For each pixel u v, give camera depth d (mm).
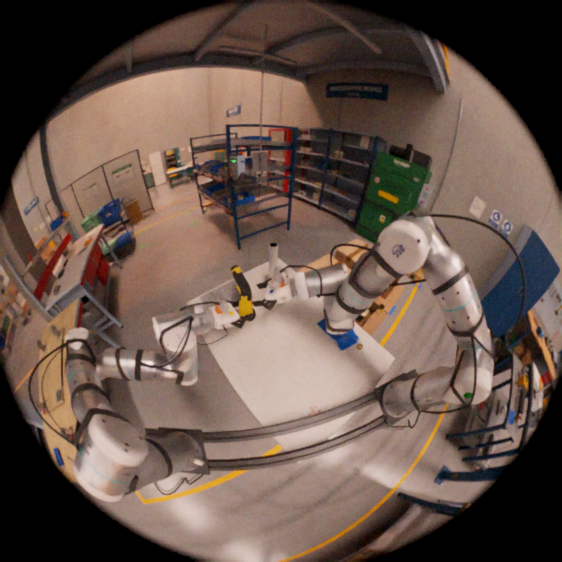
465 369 203
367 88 1473
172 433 354
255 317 780
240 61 1159
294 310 817
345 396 544
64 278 790
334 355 665
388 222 2414
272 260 797
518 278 836
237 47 662
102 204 2539
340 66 1178
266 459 353
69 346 203
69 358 165
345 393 552
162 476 145
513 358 470
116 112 2323
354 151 2673
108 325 1297
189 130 5831
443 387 252
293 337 720
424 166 1555
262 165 1826
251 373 602
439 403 259
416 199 1855
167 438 292
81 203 1988
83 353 223
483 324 199
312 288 569
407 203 1981
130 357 357
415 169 1609
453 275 228
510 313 1039
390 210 2264
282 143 1838
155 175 5995
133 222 3255
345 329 544
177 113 4655
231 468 316
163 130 4921
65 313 610
